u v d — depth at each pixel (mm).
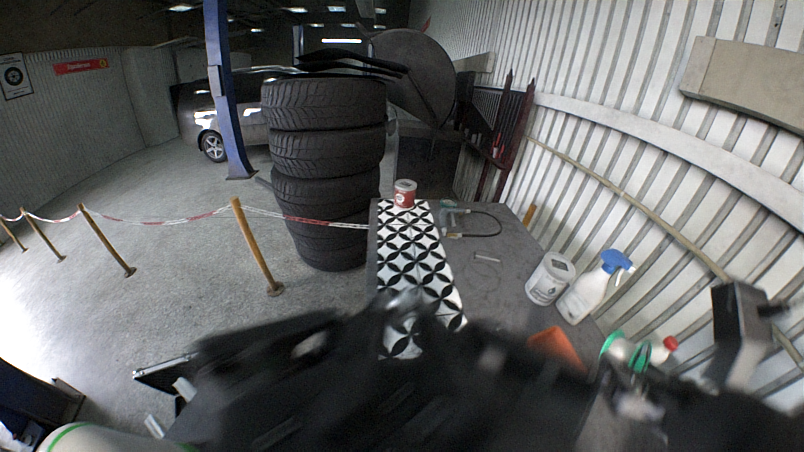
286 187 1038
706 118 327
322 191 1065
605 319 742
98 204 1486
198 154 3309
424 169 2249
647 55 466
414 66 1459
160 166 2726
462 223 828
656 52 433
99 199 1577
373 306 109
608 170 775
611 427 254
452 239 739
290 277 1420
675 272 471
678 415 52
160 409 485
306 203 1085
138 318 777
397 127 2032
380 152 1231
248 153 3426
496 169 1825
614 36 577
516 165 1508
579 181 943
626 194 653
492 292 564
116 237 1197
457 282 583
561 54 926
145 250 1220
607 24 591
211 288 1170
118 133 2722
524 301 545
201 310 1017
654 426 62
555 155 1106
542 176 1234
